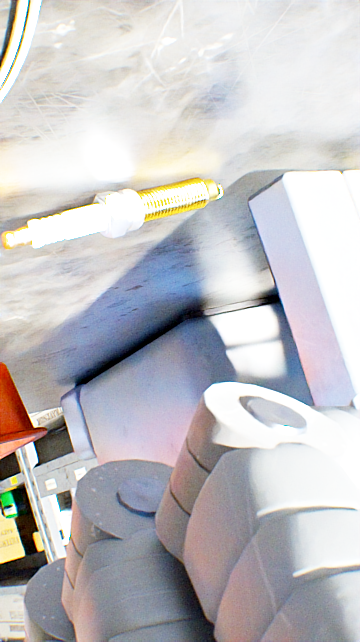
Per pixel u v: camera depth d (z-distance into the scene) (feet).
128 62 0.647
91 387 2.122
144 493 0.293
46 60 0.605
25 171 0.795
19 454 9.614
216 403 0.245
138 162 0.864
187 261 1.339
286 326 1.820
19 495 11.211
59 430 11.401
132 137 0.796
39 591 0.328
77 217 0.882
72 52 0.605
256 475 0.217
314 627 0.168
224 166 0.955
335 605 0.170
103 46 0.611
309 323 0.941
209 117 0.804
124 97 0.706
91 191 0.905
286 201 0.943
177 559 0.261
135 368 1.890
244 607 0.192
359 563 0.184
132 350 2.032
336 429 0.257
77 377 2.191
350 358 0.904
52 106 0.681
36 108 0.675
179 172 0.930
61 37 0.579
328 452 0.238
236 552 0.205
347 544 0.189
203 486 0.232
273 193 0.957
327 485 0.214
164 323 1.809
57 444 12.016
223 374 1.713
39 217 0.933
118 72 0.659
